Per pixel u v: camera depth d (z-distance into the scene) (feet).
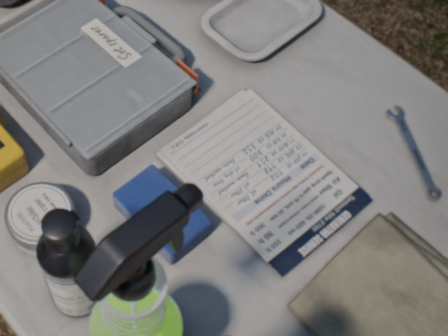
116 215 2.435
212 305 2.201
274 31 2.954
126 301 1.496
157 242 1.391
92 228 2.406
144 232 1.376
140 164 2.568
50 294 2.115
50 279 1.956
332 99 2.719
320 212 2.380
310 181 2.464
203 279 2.262
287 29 2.953
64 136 2.468
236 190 2.458
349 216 2.362
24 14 3.160
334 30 2.962
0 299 2.247
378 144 2.568
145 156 2.590
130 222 1.392
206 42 2.947
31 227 2.291
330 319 2.095
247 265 2.285
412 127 2.609
